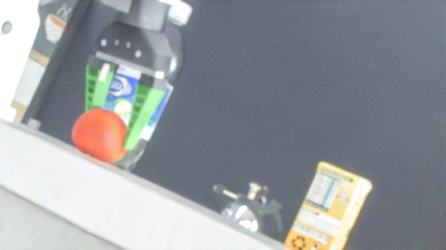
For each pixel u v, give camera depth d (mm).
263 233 1777
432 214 1606
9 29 718
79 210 488
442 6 1657
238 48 1875
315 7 1799
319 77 1771
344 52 1751
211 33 1914
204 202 1855
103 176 484
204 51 1915
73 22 2080
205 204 1853
